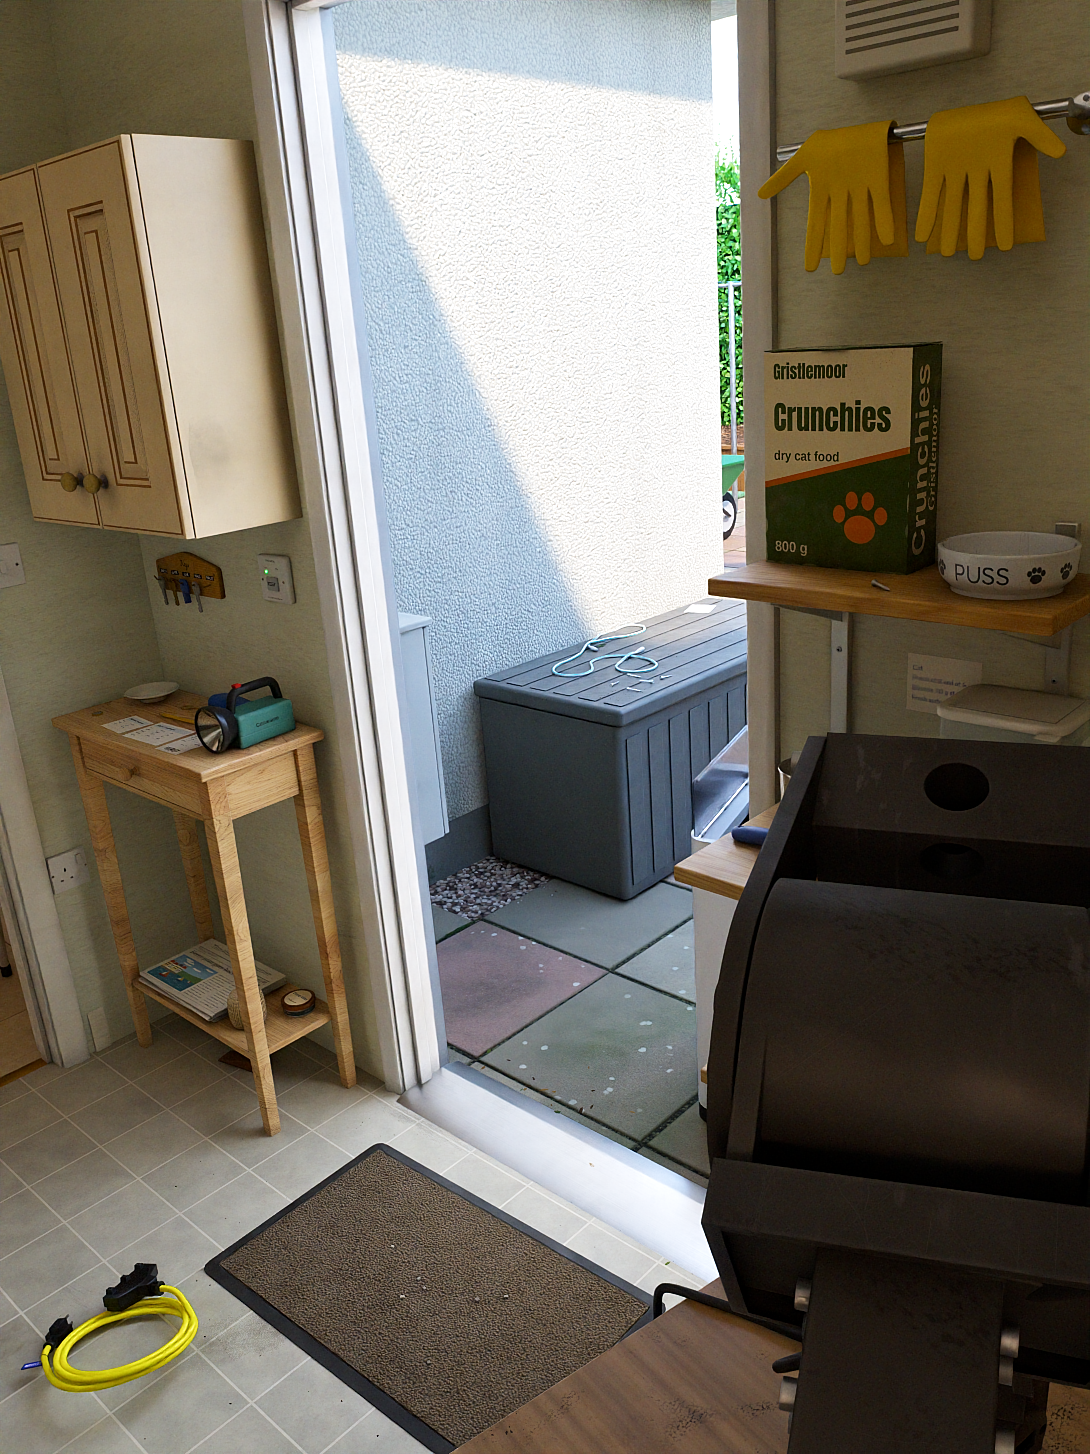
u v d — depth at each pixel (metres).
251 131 1.914
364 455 2.090
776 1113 0.224
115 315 1.920
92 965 2.648
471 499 3.251
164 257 1.843
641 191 3.538
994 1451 0.185
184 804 2.189
